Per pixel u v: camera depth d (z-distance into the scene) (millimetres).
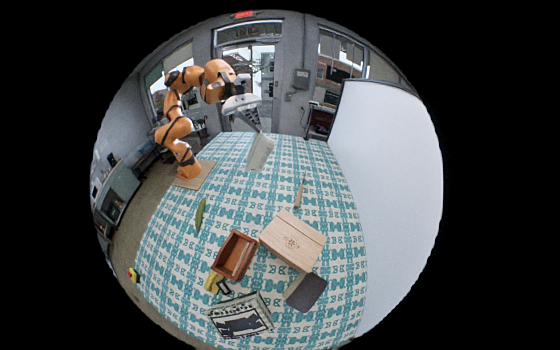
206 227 434
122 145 854
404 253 114
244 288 280
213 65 170
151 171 1813
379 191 337
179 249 343
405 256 102
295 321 179
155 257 278
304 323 166
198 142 1879
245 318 139
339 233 418
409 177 164
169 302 149
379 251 248
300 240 277
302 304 187
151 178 1642
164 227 397
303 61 746
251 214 491
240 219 472
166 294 173
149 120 1451
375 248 279
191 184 587
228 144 928
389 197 270
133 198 1230
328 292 248
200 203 477
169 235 375
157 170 1824
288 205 526
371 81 220
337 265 321
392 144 243
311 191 585
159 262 270
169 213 455
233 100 228
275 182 624
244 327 115
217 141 985
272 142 324
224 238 409
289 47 614
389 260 173
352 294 211
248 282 297
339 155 766
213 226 440
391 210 248
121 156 900
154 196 1332
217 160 764
